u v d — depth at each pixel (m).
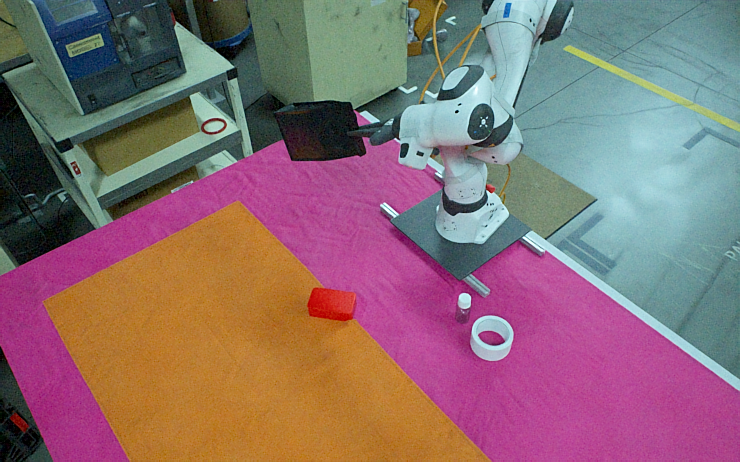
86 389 1.434
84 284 1.651
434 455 1.312
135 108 2.384
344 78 3.405
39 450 2.258
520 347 1.497
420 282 1.641
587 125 3.572
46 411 1.396
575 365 1.461
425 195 1.876
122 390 1.430
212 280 1.654
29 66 2.605
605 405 1.389
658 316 2.635
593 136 3.500
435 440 1.335
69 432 1.361
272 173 1.957
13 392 2.424
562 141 3.472
